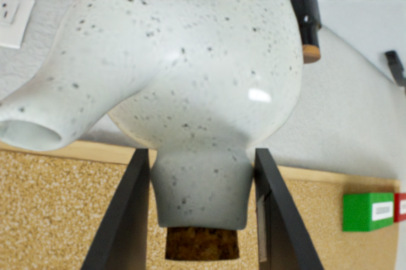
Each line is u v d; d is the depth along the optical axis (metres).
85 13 0.066
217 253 0.091
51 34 0.289
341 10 0.551
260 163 0.097
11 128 0.058
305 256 0.056
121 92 0.071
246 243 0.386
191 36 0.079
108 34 0.065
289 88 0.097
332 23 0.606
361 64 0.724
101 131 0.312
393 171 0.776
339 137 0.589
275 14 0.091
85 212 0.276
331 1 0.527
